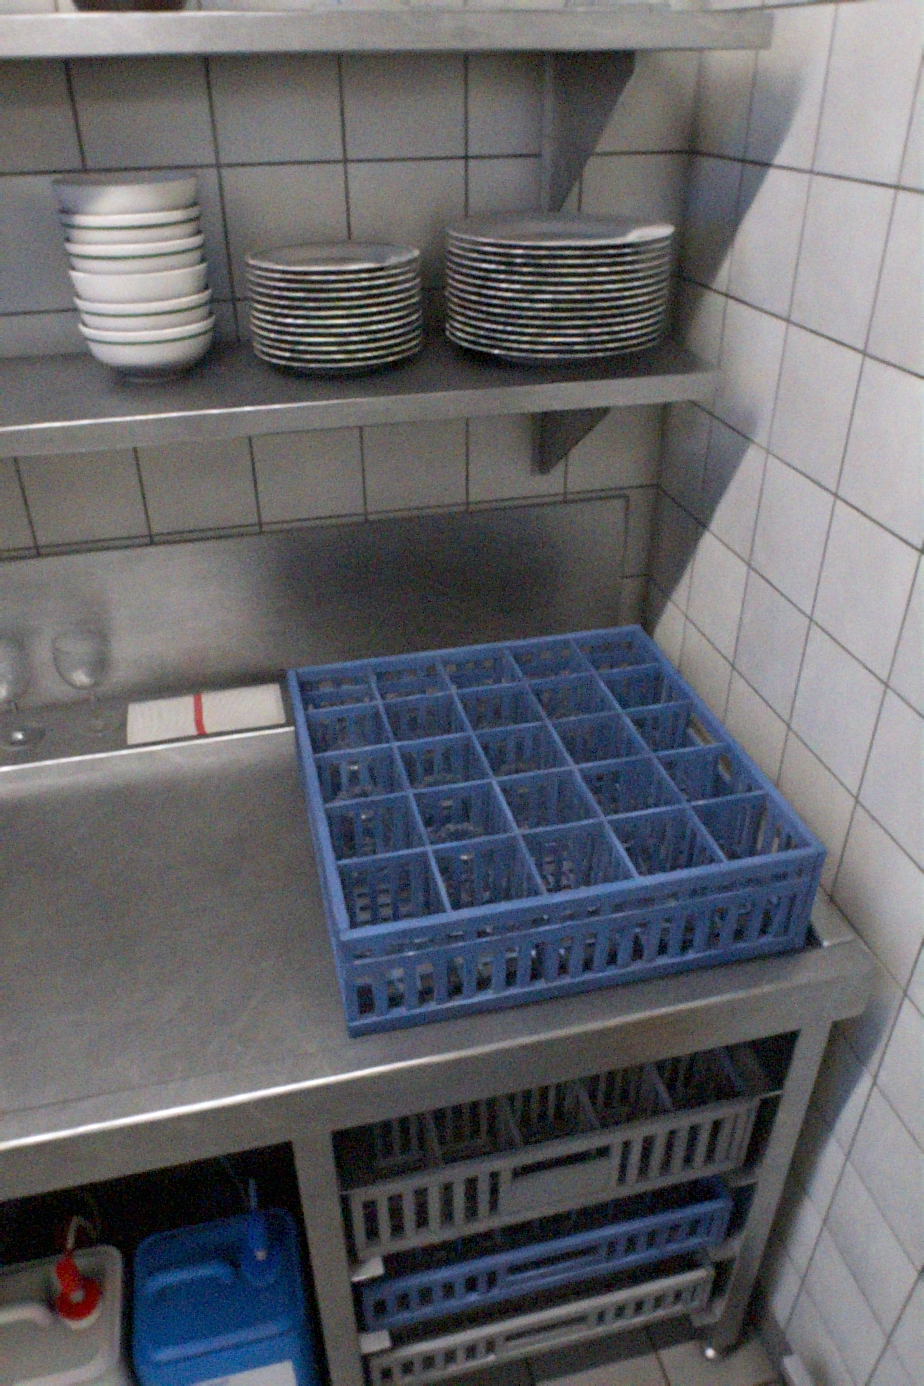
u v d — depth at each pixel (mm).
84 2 918
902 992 1078
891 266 937
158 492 1350
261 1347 1300
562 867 1086
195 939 1110
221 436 1035
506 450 1436
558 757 1190
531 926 972
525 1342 1401
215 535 1401
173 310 1047
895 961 1083
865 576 1044
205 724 1415
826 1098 1266
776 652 1242
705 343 1311
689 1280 1414
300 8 1103
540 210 1273
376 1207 1229
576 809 1148
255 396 1061
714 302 1272
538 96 1205
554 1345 1421
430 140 1203
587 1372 1529
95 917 1140
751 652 1304
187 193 1019
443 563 1493
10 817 1292
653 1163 1226
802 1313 1409
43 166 1124
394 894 1049
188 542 1384
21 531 1334
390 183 1218
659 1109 1239
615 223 1201
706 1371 1528
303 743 1183
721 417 1297
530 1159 1154
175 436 1024
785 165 1080
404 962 956
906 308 925
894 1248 1156
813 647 1159
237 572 1423
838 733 1133
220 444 1336
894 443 969
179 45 851
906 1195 1118
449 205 1247
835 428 1059
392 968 956
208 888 1178
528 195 1262
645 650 1385
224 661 1493
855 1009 1062
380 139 1190
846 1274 1273
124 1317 1337
